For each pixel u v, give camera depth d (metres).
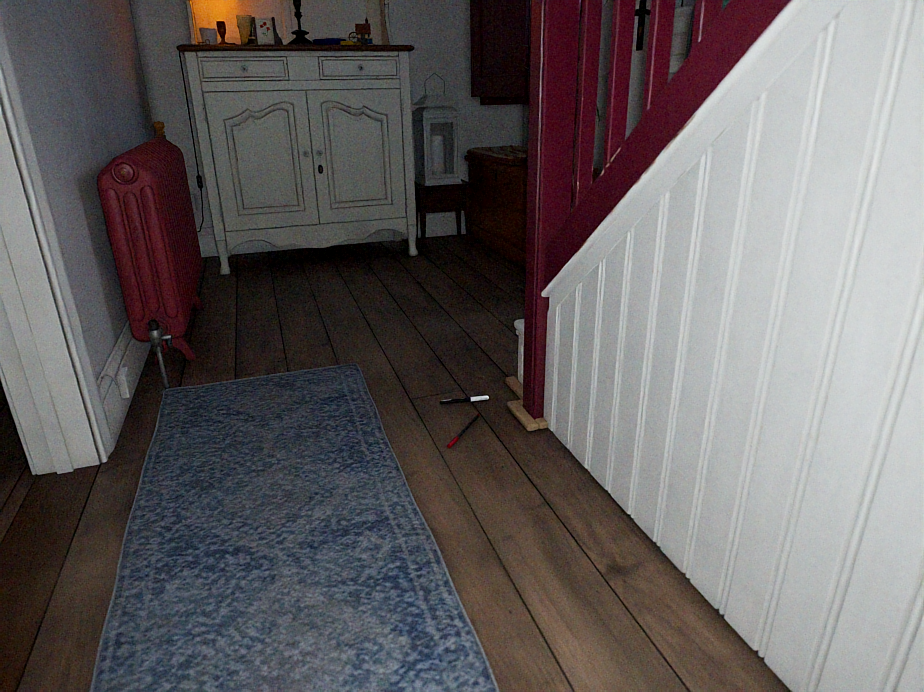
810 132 0.712
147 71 2.909
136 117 2.566
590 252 1.231
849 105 0.660
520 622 0.989
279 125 2.793
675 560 1.094
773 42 0.741
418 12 3.201
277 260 3.178
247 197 2.858
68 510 1.273
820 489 0.768
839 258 0.698
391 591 1.047
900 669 0.697
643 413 1.132
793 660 0.850
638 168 1.023
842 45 0.658
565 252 1.312
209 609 1.014
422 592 1.044
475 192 3.485
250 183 2.841
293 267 3.044
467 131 3.507
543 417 1.573
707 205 0.894
